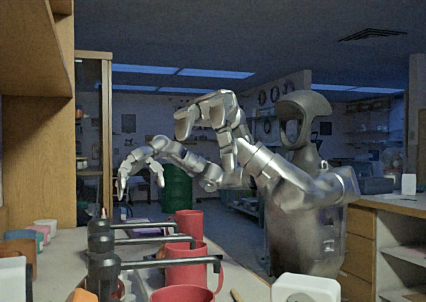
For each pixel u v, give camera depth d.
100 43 4.298
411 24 3.642
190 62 5.252
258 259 4.129
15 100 1.282
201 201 8.632
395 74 6.113
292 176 0.697
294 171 0.707
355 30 3.823
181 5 3.155
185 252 0.688
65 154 1.337
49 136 1.319
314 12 3.319
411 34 3.962
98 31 3.860
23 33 0.589
